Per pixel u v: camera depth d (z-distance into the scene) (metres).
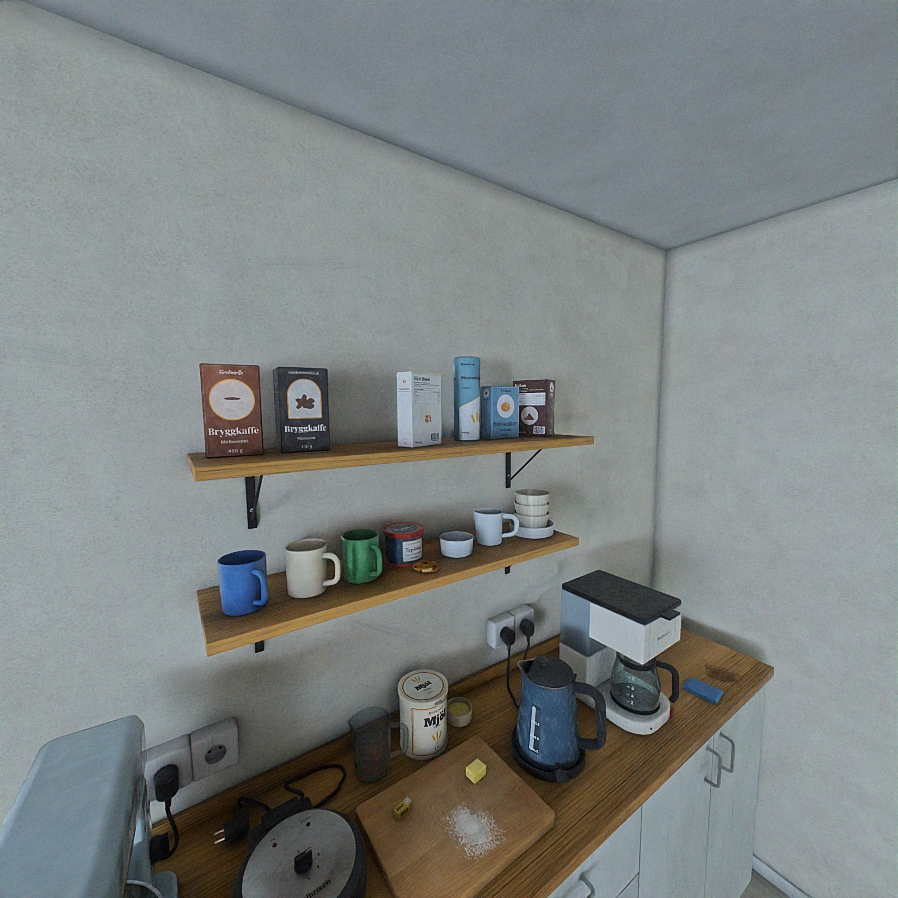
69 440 0.712
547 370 1.363
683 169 1.115
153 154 0.745
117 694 0.778
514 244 1.241
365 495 1.031
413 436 0.874
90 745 0.626
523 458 1.332
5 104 0.639
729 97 0.854
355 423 1.002
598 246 1.459
